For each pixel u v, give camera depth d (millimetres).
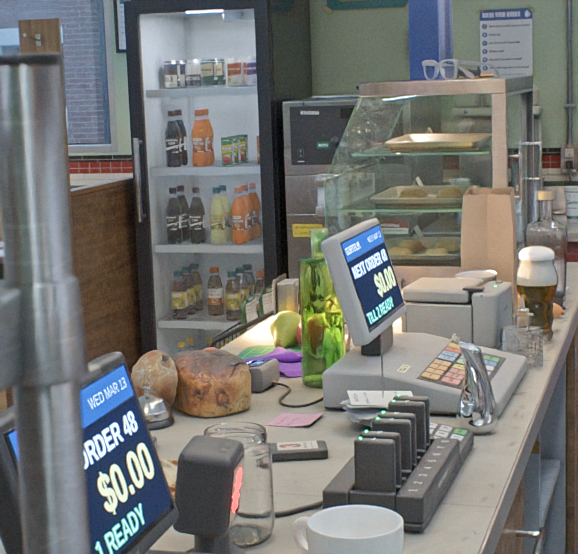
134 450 1278
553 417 3086
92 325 5023
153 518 1273
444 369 2196
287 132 4929
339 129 4865
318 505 1691
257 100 5028
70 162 5982
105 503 1189
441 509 1673
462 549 1532
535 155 5177
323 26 5539
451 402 2103
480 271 2705
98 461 1201
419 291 2517
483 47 5353
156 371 2159
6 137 459
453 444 1789
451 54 3396
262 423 2114
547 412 3088
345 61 5535
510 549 1868
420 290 2517
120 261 5271
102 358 1293
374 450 1598
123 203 5293
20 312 464
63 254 470
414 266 3172
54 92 461
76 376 473
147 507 1268
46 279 466
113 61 5842
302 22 5426
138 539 1231
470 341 2494
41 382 468
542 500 2812
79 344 476
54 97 461
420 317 2524
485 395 1999
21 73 454
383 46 5478
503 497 1712
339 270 2154
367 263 2267
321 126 4884
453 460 1771
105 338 5139
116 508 1207
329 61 5555
